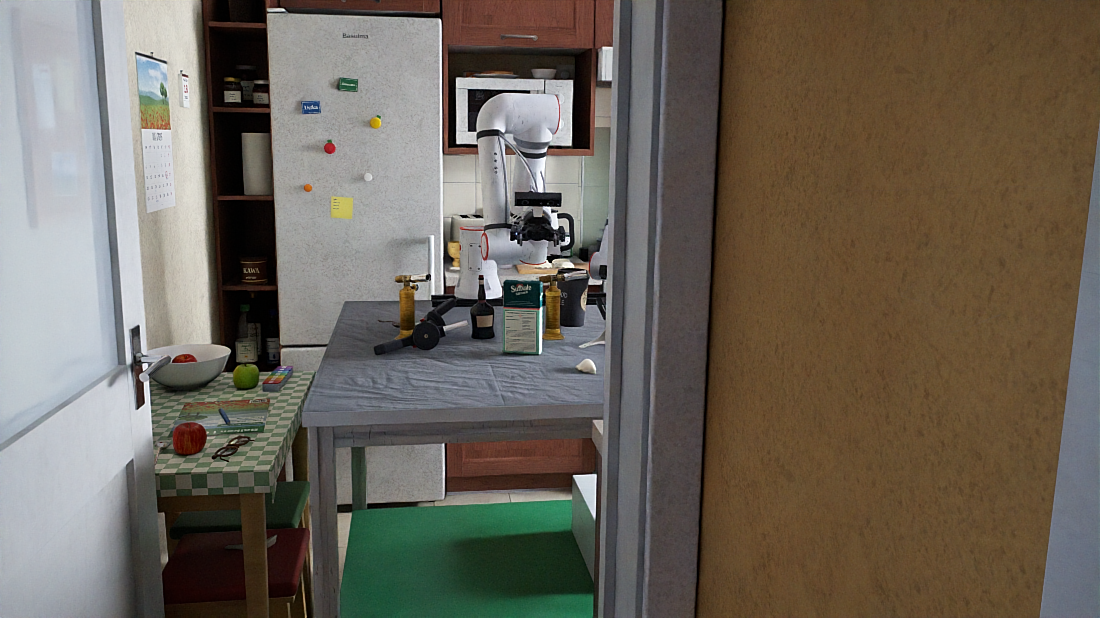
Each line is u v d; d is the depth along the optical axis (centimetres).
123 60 155.6
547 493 366.3
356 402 174.3
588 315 265.3
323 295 326.4
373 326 245.3
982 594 42.1
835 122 56.4
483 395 180.4
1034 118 38.1
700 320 80.7
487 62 385.4
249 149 335.0
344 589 238.4
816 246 59.4
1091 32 34.8
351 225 323.3
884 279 50.7
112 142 150.4
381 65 314.9
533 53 379.4
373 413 169.6
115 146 151.7
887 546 50.7
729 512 76.9
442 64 352.4
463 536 271.4
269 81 327.2
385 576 245.8
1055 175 36.9
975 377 42.4
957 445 43.9
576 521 268.1
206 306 322.4
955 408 44.0
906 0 48.1
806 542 61.5
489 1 349.1
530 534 273.4
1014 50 39.4
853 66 54.0
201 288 315.4
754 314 70.6
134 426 160.0
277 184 317.2
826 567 58.4
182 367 231.5
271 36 308.2
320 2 340.5
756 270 70.1
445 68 344.7
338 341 226.6
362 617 224.6
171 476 179.8
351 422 169.3
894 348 49.7
